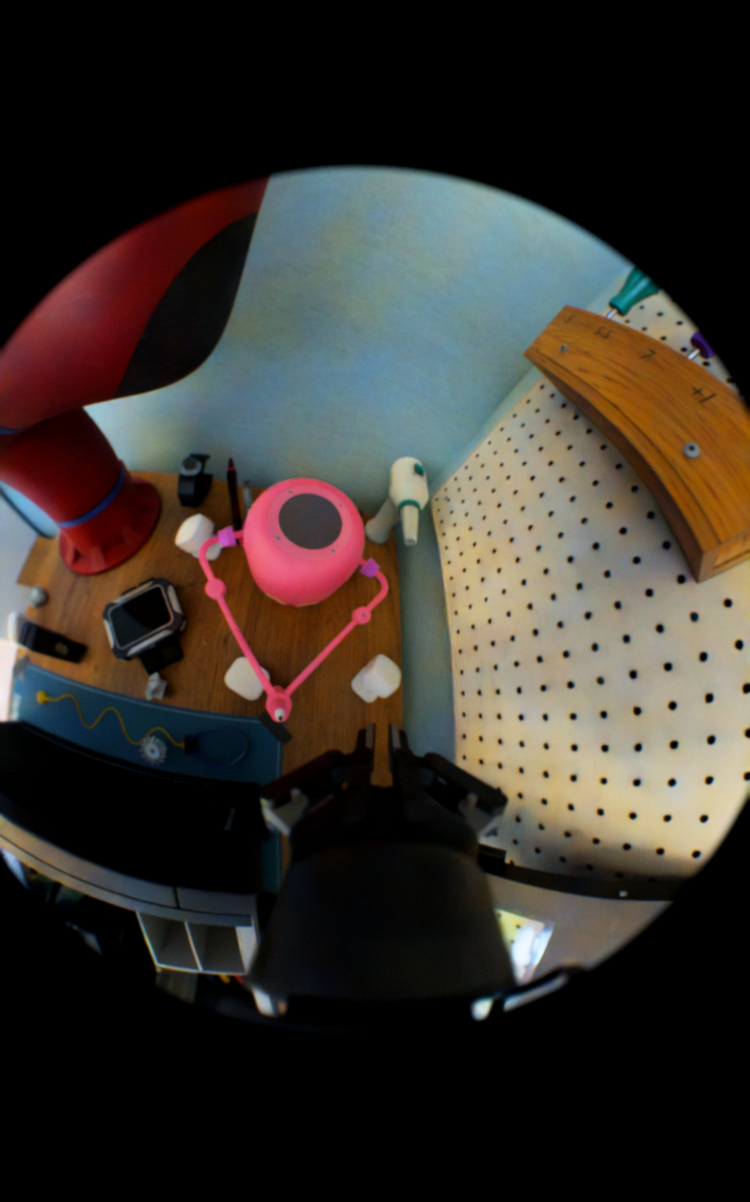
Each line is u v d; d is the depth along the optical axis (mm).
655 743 64
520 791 146
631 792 65
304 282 121
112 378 62
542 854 98
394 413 294
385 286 127
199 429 297
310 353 210
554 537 168
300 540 214
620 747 86
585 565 139
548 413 160
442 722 299
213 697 265
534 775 141
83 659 202
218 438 321
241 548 348
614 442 95
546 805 119
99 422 217
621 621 107
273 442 342
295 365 224
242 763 247
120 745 189
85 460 145
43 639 134
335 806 88
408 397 268
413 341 190
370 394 268
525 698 173
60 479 125
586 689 124
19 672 135
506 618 212
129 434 265
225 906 59
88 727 174
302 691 311
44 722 139
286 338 187
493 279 93
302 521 218
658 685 74
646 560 91
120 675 222
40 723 135
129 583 262
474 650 246
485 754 196
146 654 234
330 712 314
